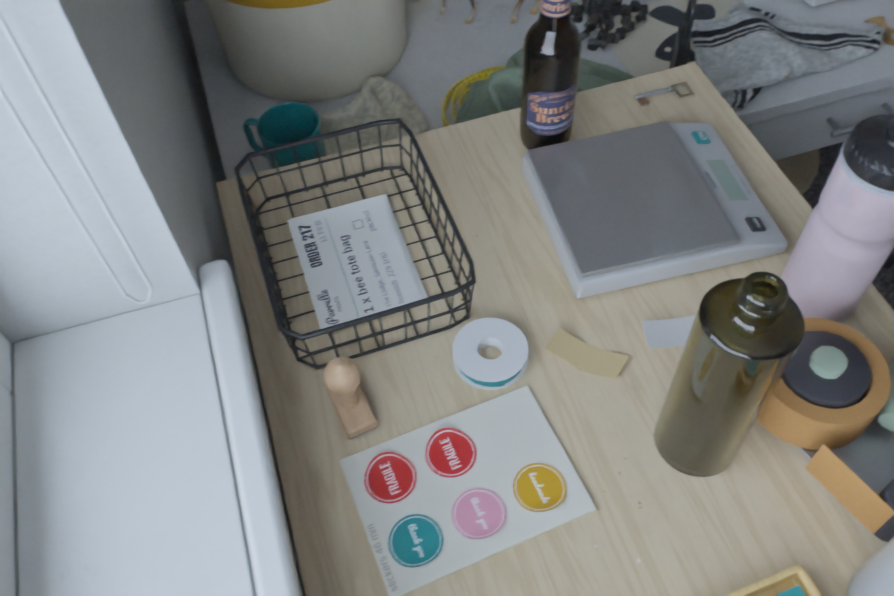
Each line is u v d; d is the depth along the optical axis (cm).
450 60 127.1
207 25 134.3
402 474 71.7
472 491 70.5
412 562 67.1
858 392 68.4
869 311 80.4
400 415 75.6
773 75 117.1
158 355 66.5
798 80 121.2
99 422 63.1
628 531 68.6
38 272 62.8
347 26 113.0
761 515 69.0
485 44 129.0
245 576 55.8
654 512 69.4
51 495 59.8
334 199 91.9
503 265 85.5
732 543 67.7
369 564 67.8
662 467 71.8
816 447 70.9
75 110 53.1
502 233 88.1
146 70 78.9
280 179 90.4
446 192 91.9
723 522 68.7
